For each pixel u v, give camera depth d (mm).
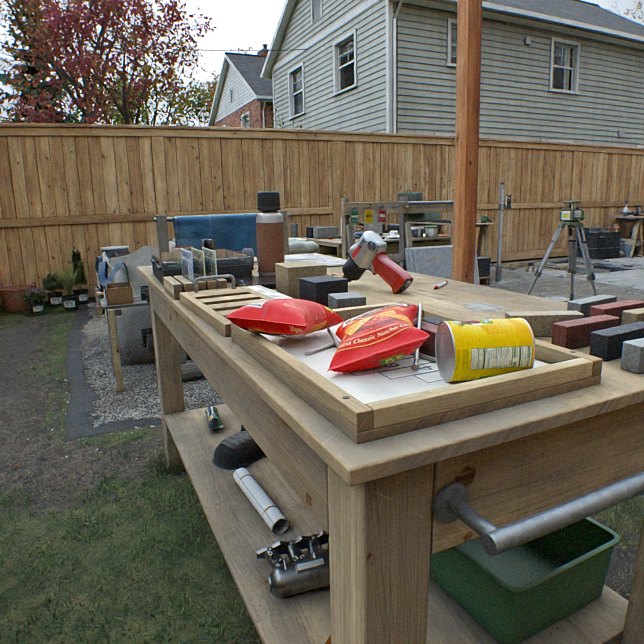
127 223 6194
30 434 2527
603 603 1060
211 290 1303
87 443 2425
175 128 6178
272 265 1619
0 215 5610
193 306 1152
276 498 1502
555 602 989
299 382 636
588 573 1021
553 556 1198
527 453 615
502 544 492
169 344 2081
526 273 7607
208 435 1926
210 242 1905
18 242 5738
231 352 841
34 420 2696
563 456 646
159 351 2069
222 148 6490
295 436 688
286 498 1501
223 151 6503
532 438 614
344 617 606
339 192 7263
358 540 546
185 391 3106
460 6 2496
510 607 932
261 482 1591
